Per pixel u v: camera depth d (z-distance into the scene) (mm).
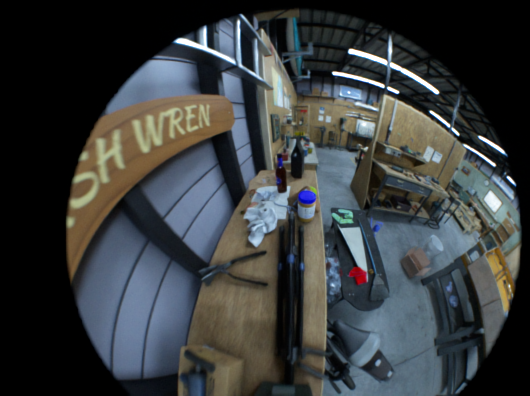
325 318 323
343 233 1382
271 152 1187
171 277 316
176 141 189
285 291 380
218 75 193
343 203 2238
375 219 1983
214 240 600
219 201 616
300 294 358
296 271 401
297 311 340
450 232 1777
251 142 860
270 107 874
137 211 142
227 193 685
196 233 461
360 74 1883
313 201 476
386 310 1086
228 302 350
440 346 559
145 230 189
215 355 205
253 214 566
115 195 76
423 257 1264
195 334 267
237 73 244
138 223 167
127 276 145
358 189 2230
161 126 125
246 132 751
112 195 69
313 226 545
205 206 507
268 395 136
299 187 745
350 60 974
